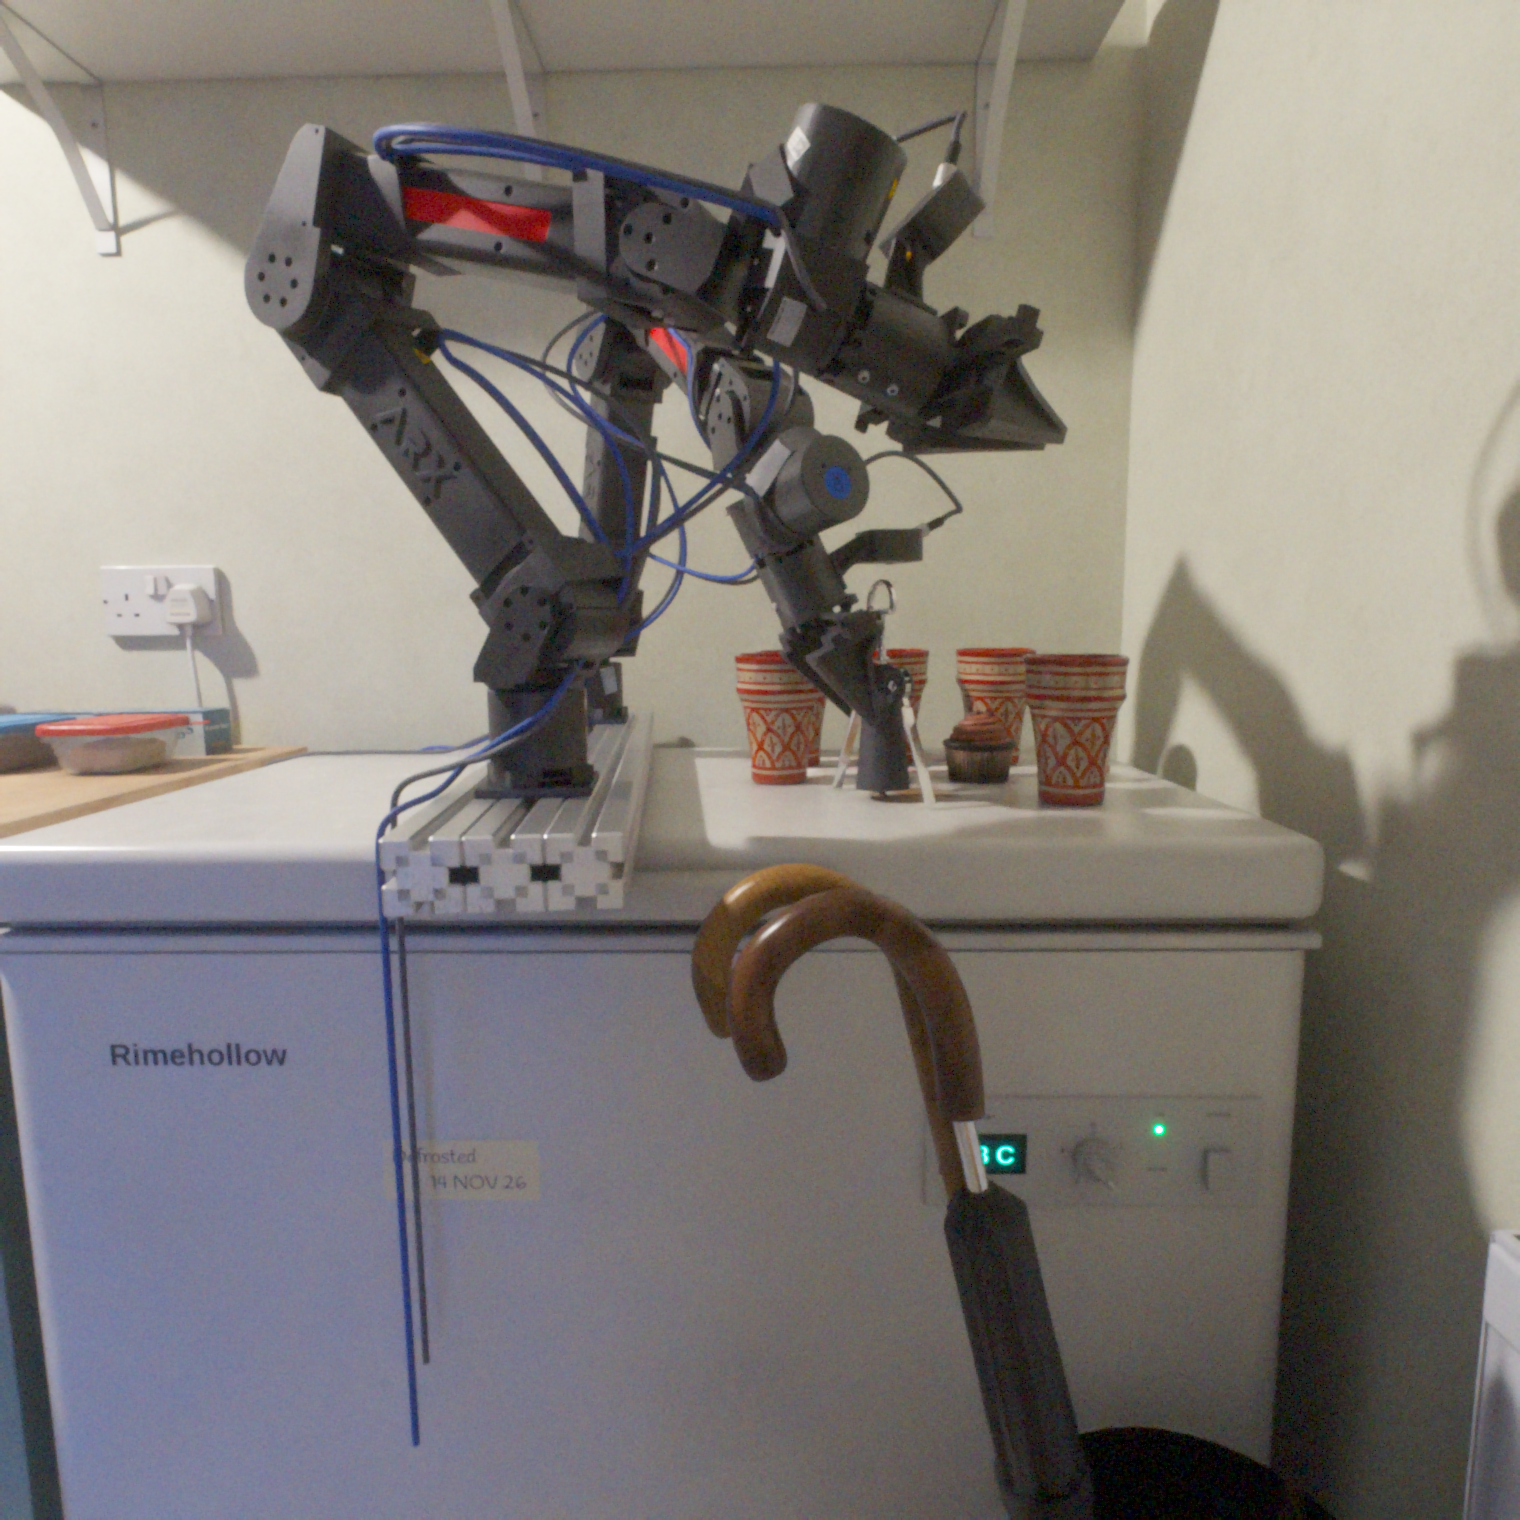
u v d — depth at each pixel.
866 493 0.721
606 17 1.045
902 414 0.562
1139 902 0.660
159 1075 0.695
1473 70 0.604
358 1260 0.711
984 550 1.213
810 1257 0.704
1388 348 0.689
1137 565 1.169
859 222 0.503
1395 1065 0.686
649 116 1.154
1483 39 0.595
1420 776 0.658
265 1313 0.719
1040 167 1.153
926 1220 0.698
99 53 1.102
